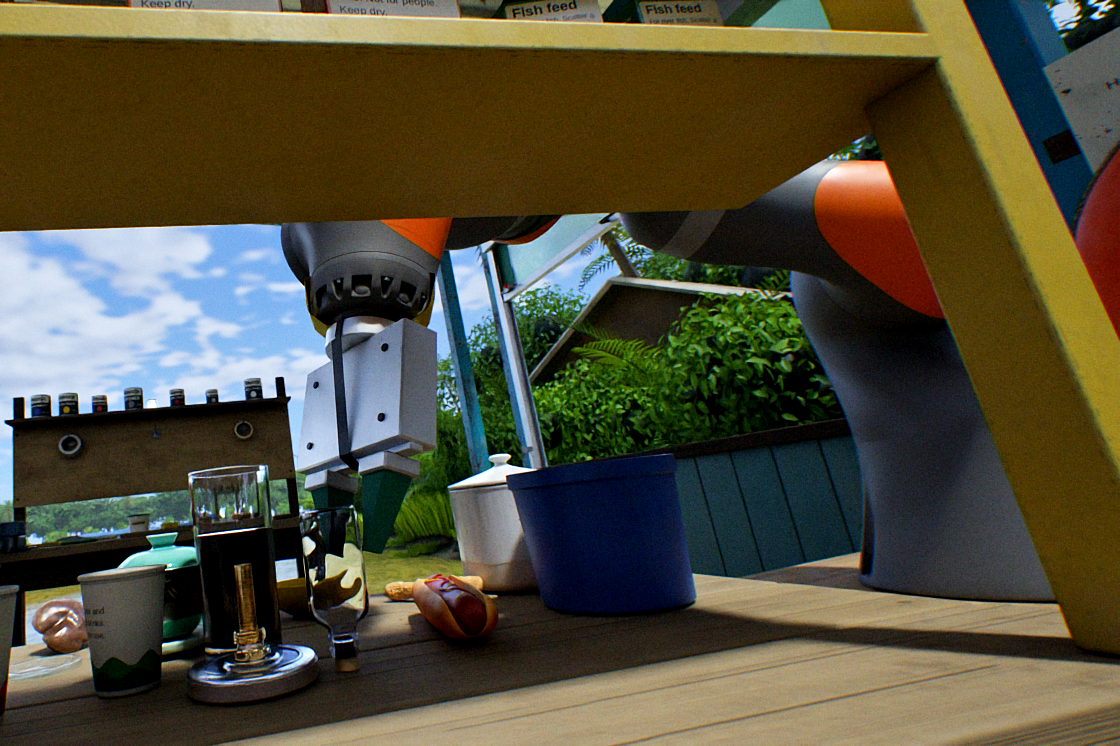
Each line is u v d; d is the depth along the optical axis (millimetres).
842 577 719
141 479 2959
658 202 406
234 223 366
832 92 305
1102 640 251
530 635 400
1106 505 247
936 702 227
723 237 690
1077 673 238
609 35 260
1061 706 213
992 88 291
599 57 259
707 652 325
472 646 390
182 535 2417
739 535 1727
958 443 585
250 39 230
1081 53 1003
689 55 266
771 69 281
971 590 554
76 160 286
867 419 660
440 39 245
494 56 251
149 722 313
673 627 378
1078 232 961
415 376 391
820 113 323
